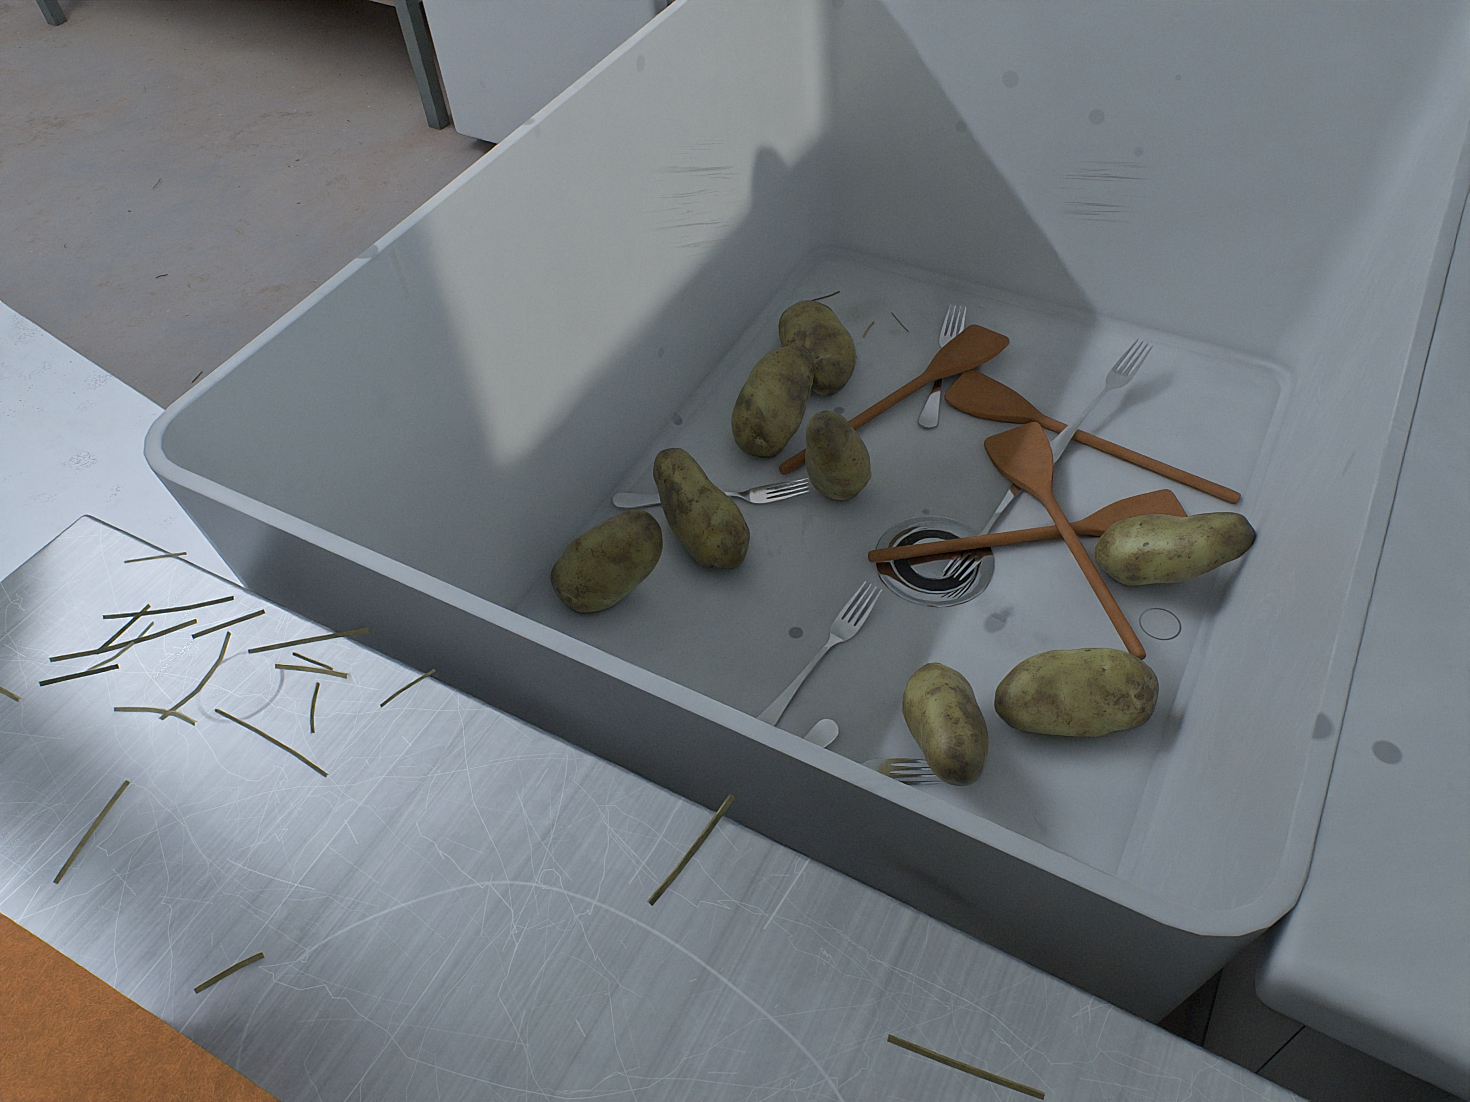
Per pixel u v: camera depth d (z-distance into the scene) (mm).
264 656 424
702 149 862
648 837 367
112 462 733
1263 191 874
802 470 910
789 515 878
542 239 720
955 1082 314
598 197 761
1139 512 852
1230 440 907
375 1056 326
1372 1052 334
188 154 2471
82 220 2313
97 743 402
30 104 2654
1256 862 383
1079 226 966
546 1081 319
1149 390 951
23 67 2782
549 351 764
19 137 2552
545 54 2125
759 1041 323
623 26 1995
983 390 952
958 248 1037
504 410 739
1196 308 963
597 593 786
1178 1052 316
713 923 347
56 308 2115
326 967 344
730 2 835
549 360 767
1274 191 870
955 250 1040
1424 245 590
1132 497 863
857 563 842
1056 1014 324
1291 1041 773
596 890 356
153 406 768
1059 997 327
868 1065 318
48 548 467
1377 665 397
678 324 910
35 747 403
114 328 2066
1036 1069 315
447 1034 329
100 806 386
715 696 770
